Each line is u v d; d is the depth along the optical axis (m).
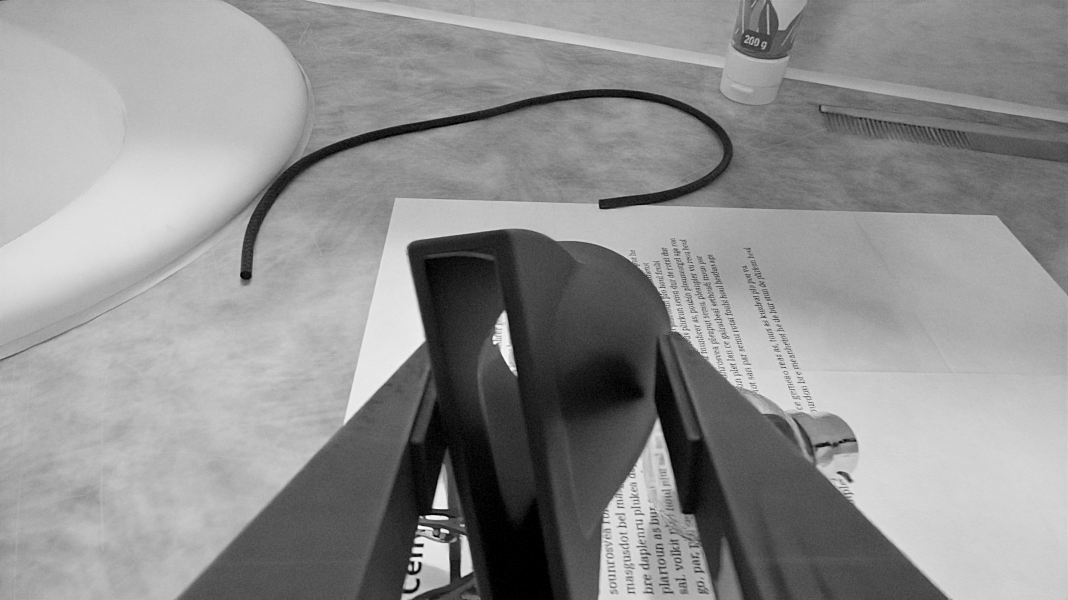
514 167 0.340
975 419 0.236
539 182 0.332
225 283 0.266
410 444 0.097
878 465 0.220
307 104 0.364
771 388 0.241
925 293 0.285
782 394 0.239
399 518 0.090
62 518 0.191
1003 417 0.237
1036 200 0.345
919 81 0.423
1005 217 0.332
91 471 0.202
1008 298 0.286
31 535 0.187
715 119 0.390
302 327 0.251
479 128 0.367
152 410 0.220
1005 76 0.409
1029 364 0.257
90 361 0.233
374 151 0.344
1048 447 0.229
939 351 0.260
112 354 0.236
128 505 0.195
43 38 0.389
